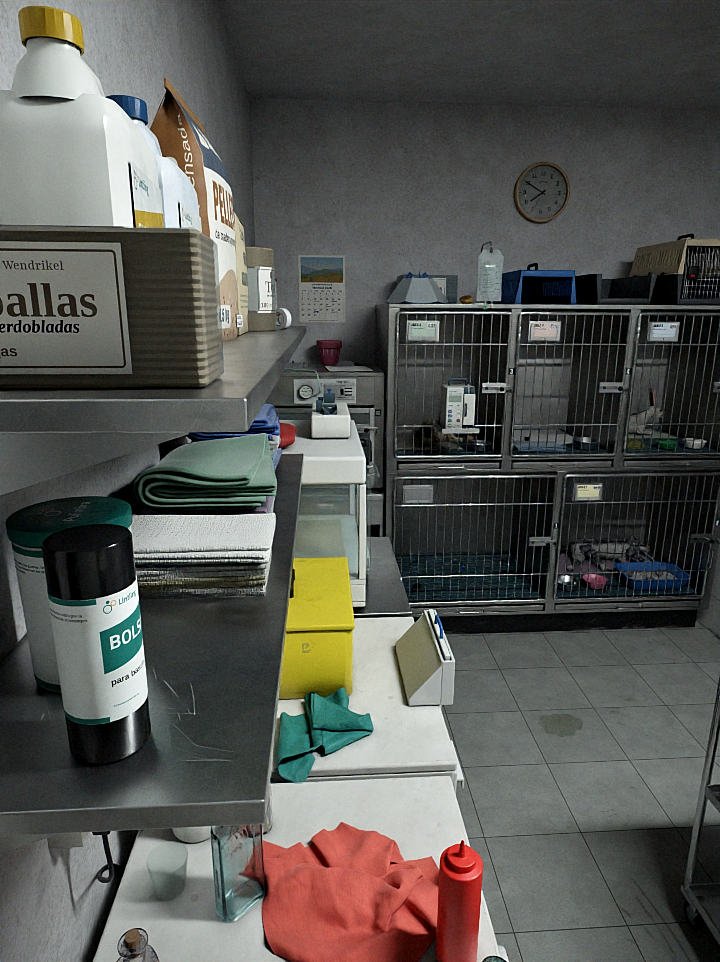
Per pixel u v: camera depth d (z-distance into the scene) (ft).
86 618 1.580
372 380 9.945
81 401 1.289
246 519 2.995
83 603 1.568
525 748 8.217
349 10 7.444
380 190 11.044
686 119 11.077
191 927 2.903
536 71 9.319
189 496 3.286
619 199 11.354
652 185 11.329
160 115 3.098
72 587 1.556
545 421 12.309
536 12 7.470
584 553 12.337
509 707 9.062
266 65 9.142
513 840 6.792
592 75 9.466
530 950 5.627
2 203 1.729
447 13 7.507
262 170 10.832
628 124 11.034
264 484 3.322
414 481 12.452
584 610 10.920
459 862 2.600
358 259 11.323
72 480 2.859
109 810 1.554
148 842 3.363
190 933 2.875
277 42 8.350
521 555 12.240
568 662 10.227
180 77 5.227
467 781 7.638
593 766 7.900
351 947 2.739
